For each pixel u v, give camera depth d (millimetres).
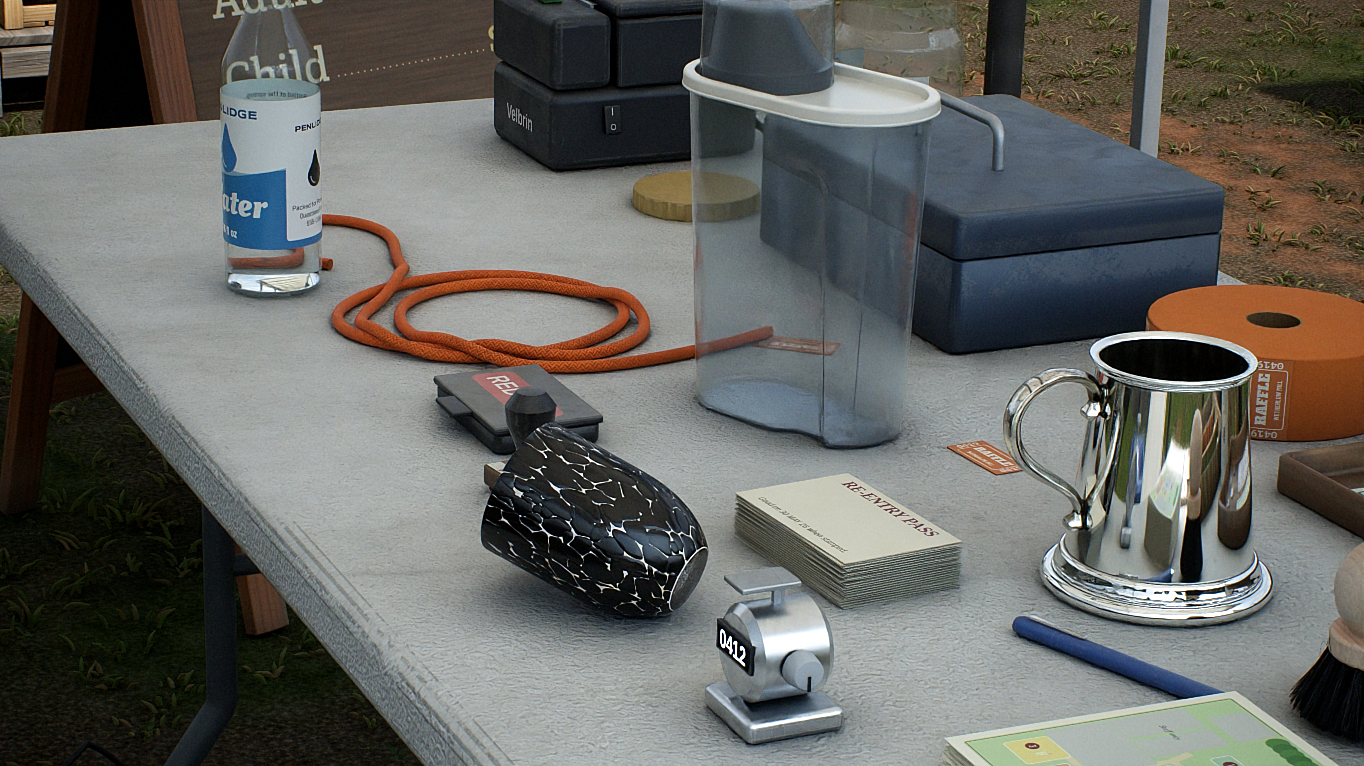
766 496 1616
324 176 2306
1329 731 1397
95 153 2355
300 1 3374
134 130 2425
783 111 1703
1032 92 5871
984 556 1610
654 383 1865
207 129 2434
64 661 3260
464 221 2198
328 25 3399
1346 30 6495
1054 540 1634
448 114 2500
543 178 2316
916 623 1523
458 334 1948
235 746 3073
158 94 3241
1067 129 2114
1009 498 1692
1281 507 1689
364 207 2227
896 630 1514
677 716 1413
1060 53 6214
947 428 1800
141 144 2384
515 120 2381
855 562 1533
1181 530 1522
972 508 1676
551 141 2323
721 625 1402
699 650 1485
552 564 1502
